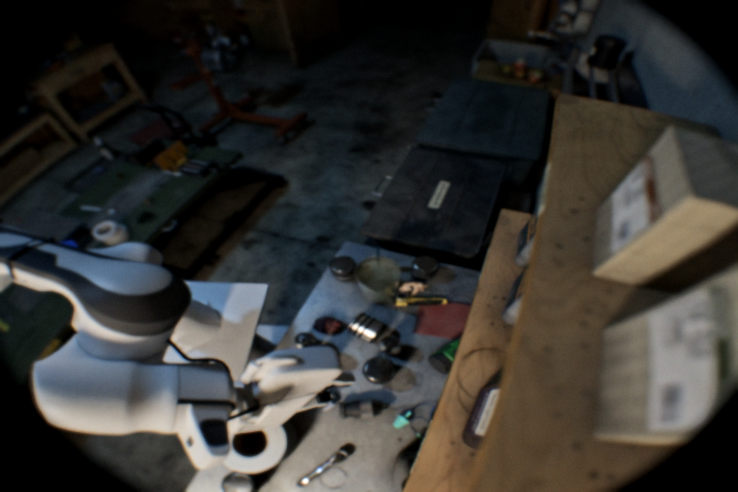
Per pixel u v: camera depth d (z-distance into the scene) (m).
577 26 1.449
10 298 1.388
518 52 2.446
